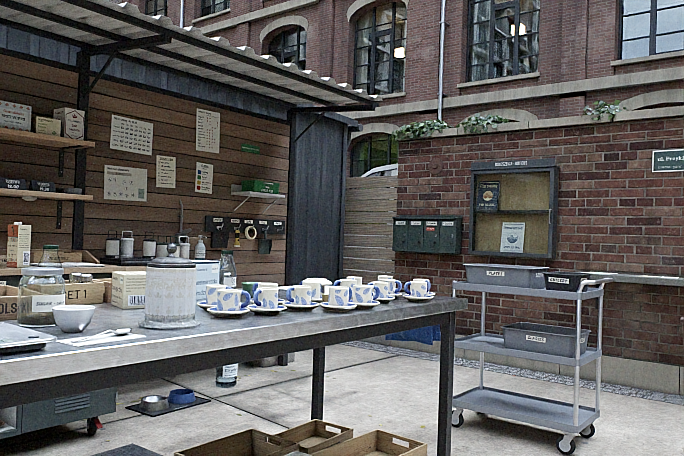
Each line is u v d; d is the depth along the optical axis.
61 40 3.450
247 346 1.424
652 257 4.649
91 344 1.106
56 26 3.358
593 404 4.160
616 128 4.844
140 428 3.326
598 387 3.414
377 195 6.317
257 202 4.796
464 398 3.633
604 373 4.830
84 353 1.060
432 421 3.641
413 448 2.258
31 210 3.380
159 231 4.055
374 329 1.845
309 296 1.729
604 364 4.832
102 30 3.226
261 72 3.965
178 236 4.125
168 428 3.342
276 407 3.822
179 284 1.333
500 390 3.799
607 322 4.839
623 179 4.803
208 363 1.332
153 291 1.327
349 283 2.058
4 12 3.090
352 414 3.727
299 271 5.679
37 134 3.154
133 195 3.888
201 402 3.841
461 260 5.669
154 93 4.002
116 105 3.782
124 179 3.834
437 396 4.229
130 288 1.631
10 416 2.817
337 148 6.076
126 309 1.619
